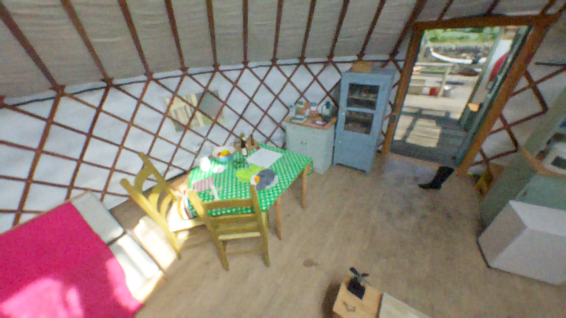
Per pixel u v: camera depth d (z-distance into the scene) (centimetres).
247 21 170.3
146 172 169.5
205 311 155.7
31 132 185.8
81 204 158.1
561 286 154.0
